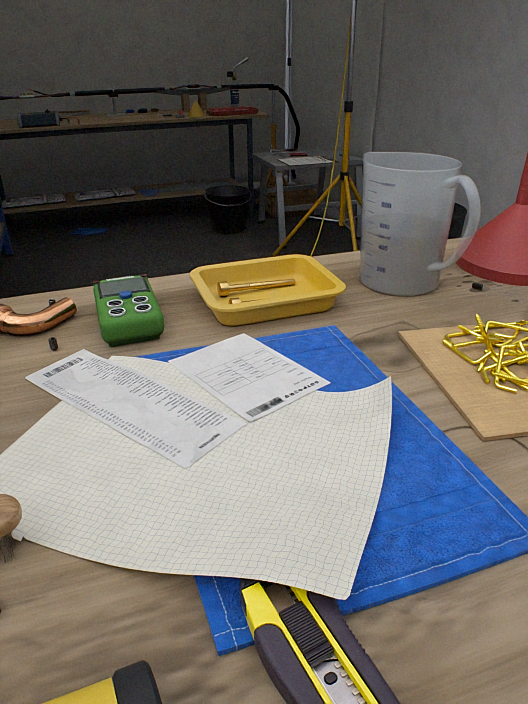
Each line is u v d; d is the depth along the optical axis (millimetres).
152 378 491
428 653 274
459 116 2604
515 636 280
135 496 369
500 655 272
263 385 481
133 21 3896
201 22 4044
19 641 280
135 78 4079
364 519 338
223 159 4585
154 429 427
